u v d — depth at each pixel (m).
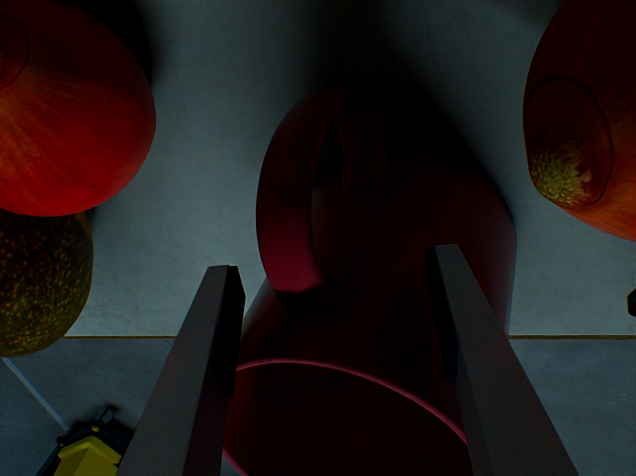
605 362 1.442
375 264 0.163
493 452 0.100
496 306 0.175
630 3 0.111
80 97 0.173
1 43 0.161
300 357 0.141
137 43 0.218
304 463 0.199
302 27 0.194
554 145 0.117
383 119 0.205
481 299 0.131
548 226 0.211
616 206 0.118
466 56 0.183
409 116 0.201
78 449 2.414
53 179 0.180
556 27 0.128
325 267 0.165
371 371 0.136
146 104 0.196
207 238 0.271
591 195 0.117
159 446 0.110
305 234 0.139
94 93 0.176
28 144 0.170
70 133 0.174
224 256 0.275
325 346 0.142
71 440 2.538
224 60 0.211
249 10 0.196
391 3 0.180
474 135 0.198
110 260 0.304
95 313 0.340
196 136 0.236
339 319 0.148
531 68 0.136
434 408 0.136
